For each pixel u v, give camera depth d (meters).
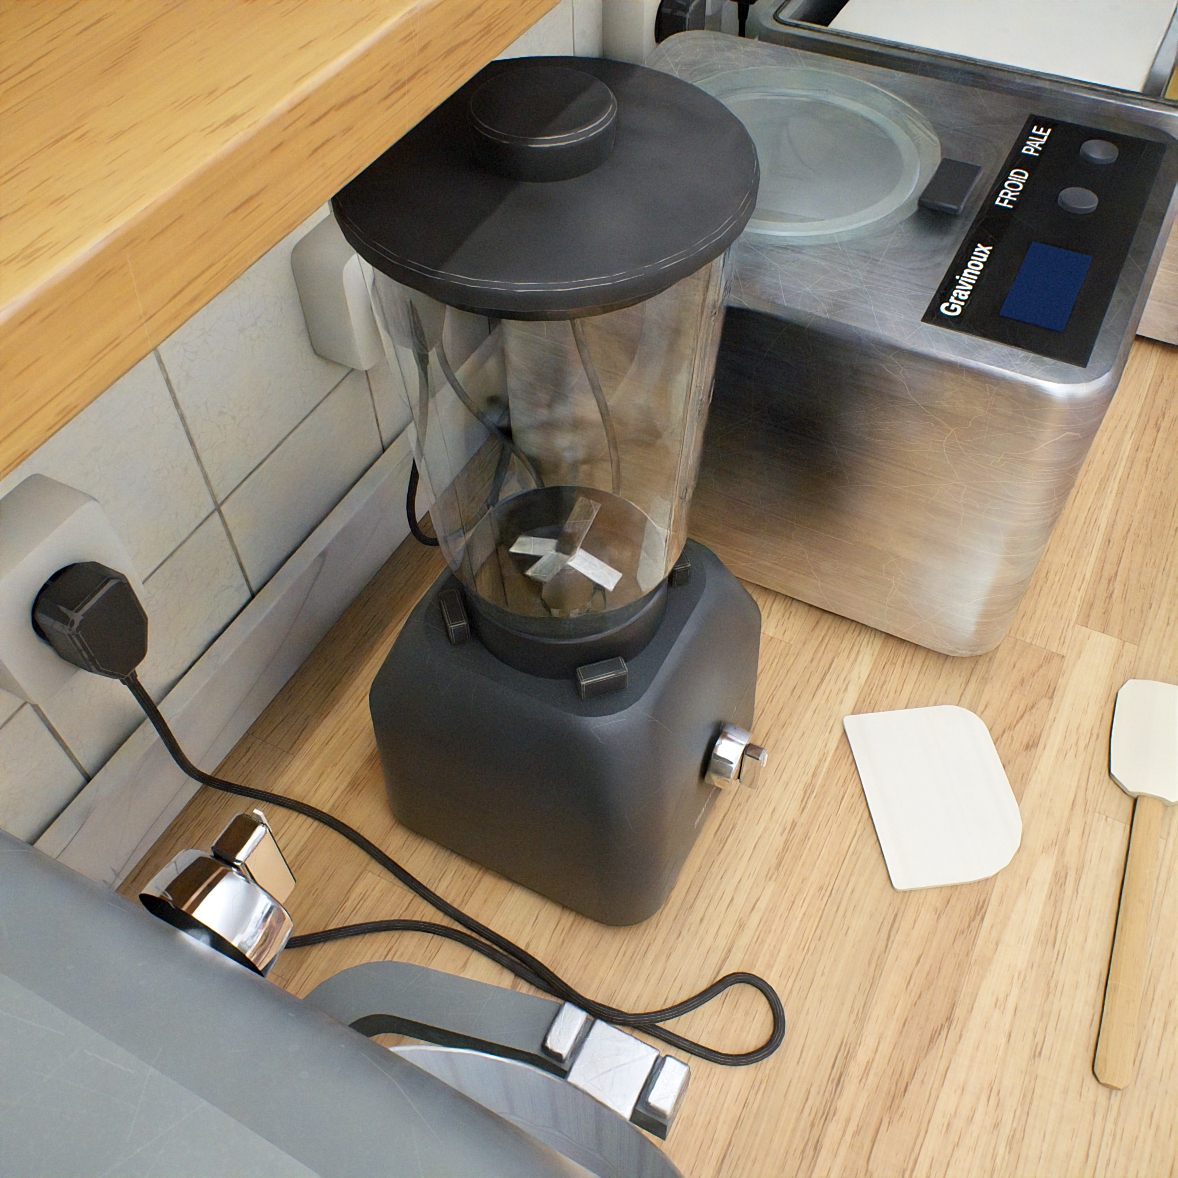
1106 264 0.629
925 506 0.659
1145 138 0.713
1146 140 0.710
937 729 0.722
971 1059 0.597
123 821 0.647
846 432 0.647
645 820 0.554
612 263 0.349
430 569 0.818
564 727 0.537
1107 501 0.849
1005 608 0.701
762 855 0.673
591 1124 0.397
